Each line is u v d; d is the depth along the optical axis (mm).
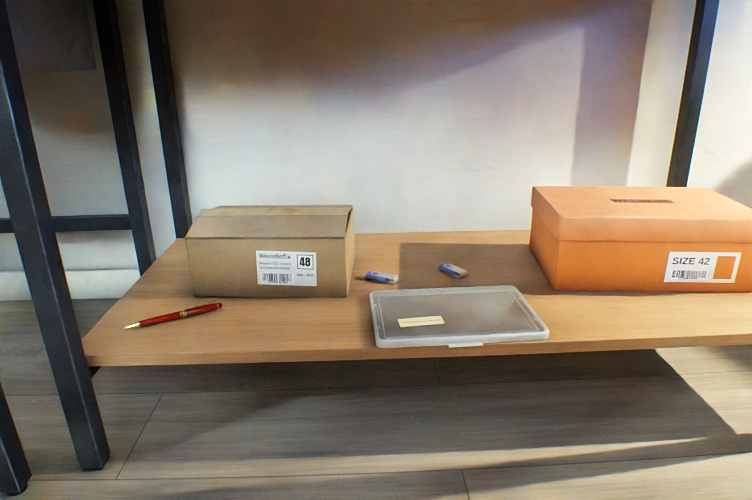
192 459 705
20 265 1158
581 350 681
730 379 855
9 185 542
